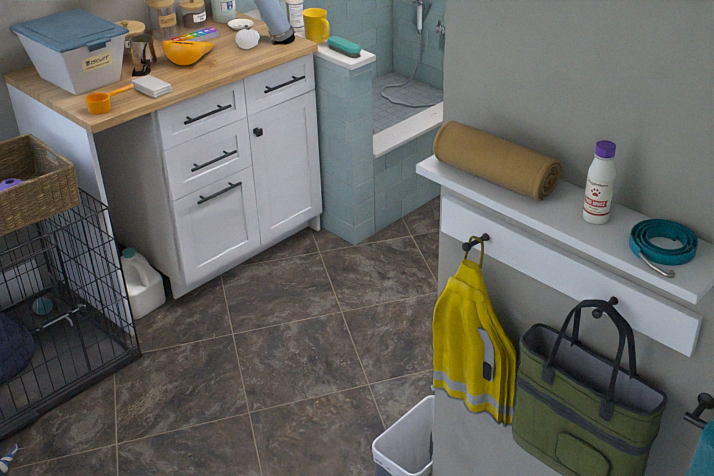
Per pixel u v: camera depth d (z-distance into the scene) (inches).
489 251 70.99
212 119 119.45
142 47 116.71
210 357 120.31
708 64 52.65
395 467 91.68
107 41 107.68
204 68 119.14
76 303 127.05
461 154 62.43
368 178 141.18
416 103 166.23
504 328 74.91
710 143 54.76
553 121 62.15
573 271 65.85
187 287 131.57
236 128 123.55
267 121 127.93
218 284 134.12
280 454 106.55
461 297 71.41
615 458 65.32
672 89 54.93
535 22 59.62
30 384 113.33
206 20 134.33
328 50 130.93
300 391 115.79
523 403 70.28
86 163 109.09
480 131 63.31
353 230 143.43
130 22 123.03
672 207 58.59
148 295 126.13
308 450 107.33
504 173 60.68
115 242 108.81
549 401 67.85
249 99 123.52
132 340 122.32
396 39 174.23
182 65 119.56
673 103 55.29
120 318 118.18
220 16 133.00
